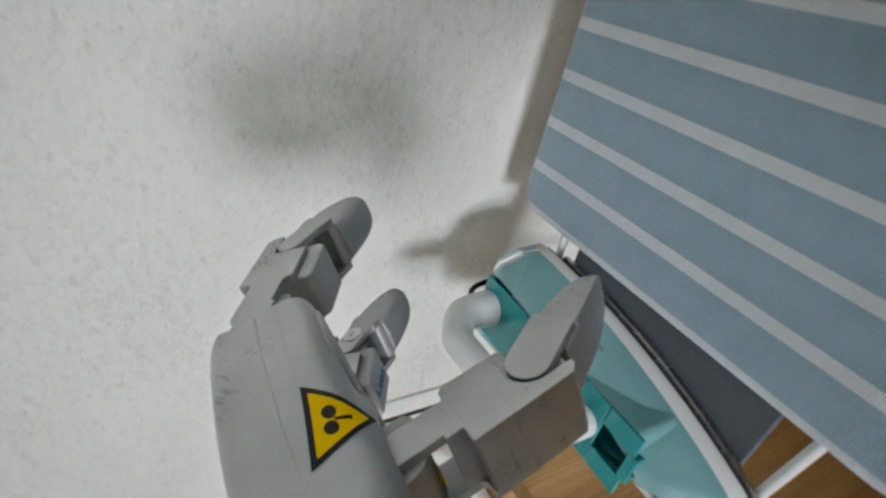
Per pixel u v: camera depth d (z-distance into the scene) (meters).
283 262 0.182
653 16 0.367
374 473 0.109
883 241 0.261
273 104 0.393
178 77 0.351
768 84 0.303
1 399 0.419
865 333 0.271
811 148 0.286
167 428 0.524
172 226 0.408
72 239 0.377
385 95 0.434
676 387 0.387
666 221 0.372
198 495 0.606
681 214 0.361
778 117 0.300
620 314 0.429
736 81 0.319
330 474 0.108
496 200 0.571
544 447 0.137
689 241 0.357
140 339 0.451
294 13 0.364
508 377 0.142
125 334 0.441
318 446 0.112
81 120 0.338
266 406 0.119
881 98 0.257
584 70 0.429
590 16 0.418
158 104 0.354
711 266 0.345
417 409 0.678
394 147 0.467
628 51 0.388
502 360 0.149
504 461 0.131
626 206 0.403
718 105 0.331
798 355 0.301
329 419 0.116
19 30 0.298
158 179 0.382
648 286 0.391
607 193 0.419
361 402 0.129
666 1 0.357
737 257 0.328
